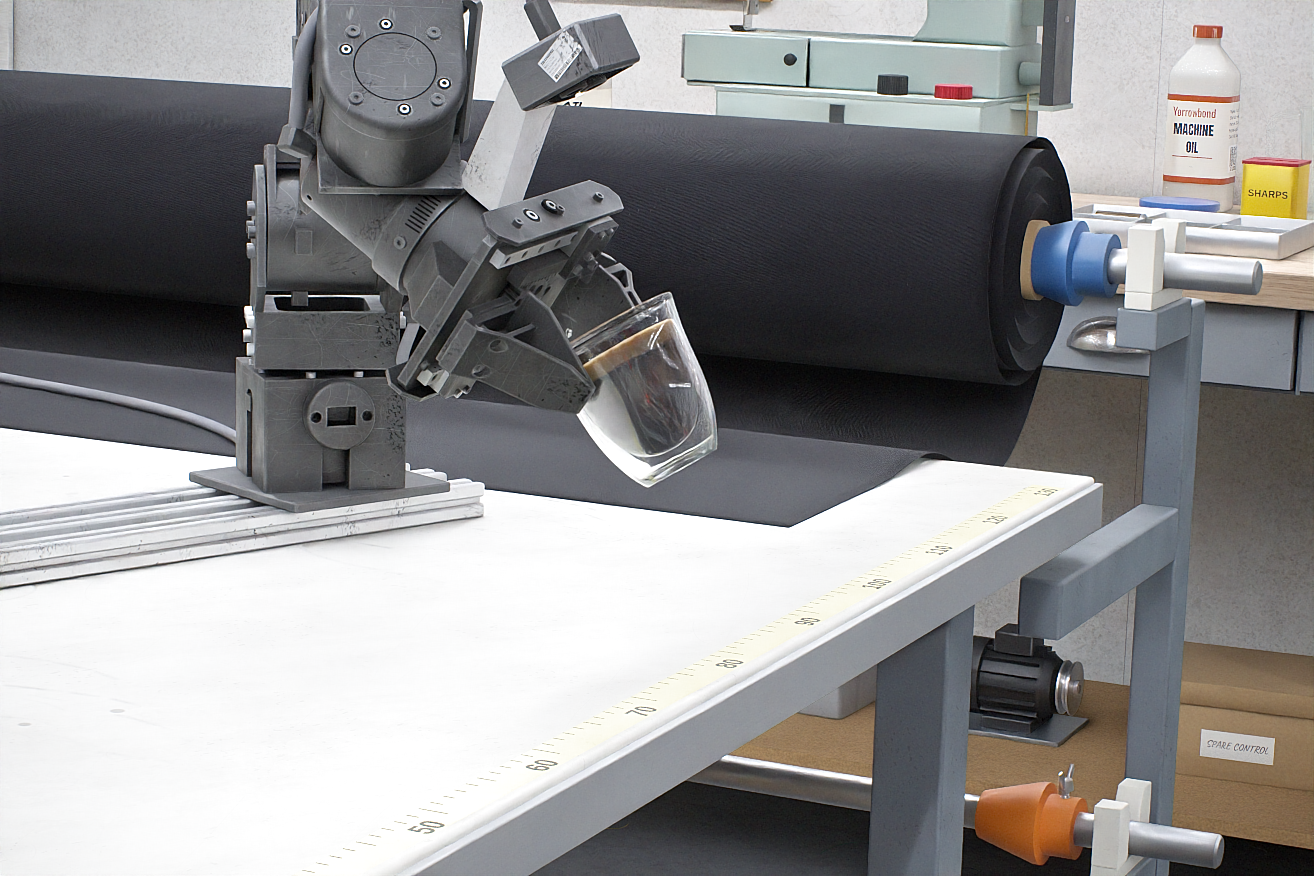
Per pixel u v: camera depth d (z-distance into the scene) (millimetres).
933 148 2118
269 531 1683
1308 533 4001
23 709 1346
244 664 1435
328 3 1249
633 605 1576
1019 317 2125
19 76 2482
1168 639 2192
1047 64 3663
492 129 1269
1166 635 2192
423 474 1801
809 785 2268
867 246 2099
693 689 1414
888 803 1951
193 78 4659
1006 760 3687
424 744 1311
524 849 1238
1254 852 3989
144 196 2357
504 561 1669
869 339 2129
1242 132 3957
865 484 1911
